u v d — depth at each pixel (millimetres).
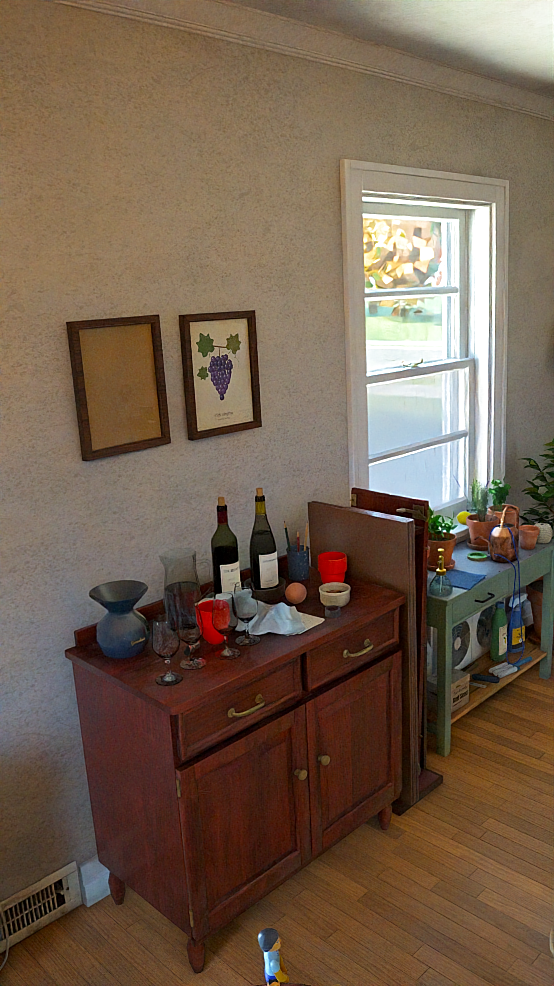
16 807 2063
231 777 1930
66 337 1979
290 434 2590
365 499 2699
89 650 2052
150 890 2038
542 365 3715
